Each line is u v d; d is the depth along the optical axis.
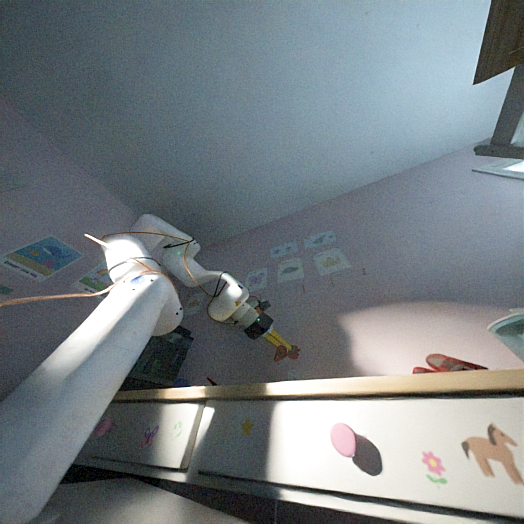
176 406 0.348
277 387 0.282
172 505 0.210
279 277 1.339
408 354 0.656
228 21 1.213
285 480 0.214
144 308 0.274
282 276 1.333
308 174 1.913
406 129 1.608
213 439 0.279
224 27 1.232
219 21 1.214
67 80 1.446
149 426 0.340
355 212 1.610
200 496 0.597
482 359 0.566
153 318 0.283
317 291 1.076
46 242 1.468
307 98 1.480
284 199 2.127
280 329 0.977
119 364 0.224
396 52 1.288
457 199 1.180
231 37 1.262
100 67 1.388
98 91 1.488
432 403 0.212
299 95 1.468
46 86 1.475
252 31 1.240
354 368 0.693
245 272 1.611
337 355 0.755
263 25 1.221
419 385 0.217
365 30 1.223
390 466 0.190
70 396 0.180
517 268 0.722
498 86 1.396
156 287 0.300
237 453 0.253
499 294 0.680
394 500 0.185
